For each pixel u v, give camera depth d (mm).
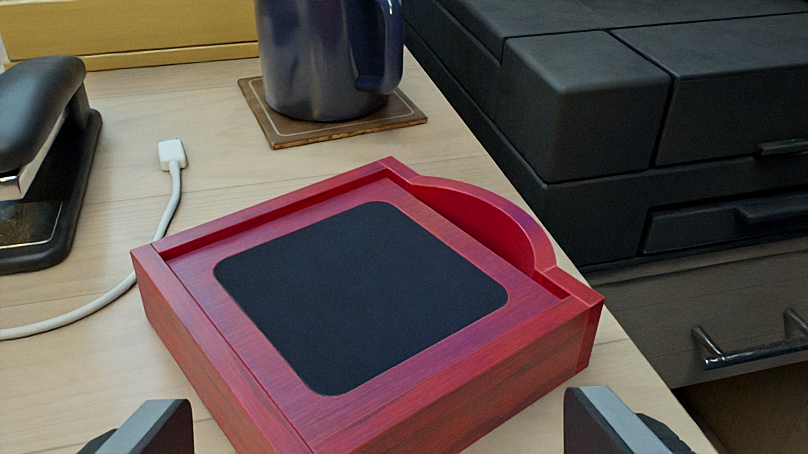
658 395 242
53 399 239
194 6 464
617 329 269
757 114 471
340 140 394
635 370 252
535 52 468
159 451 106
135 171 364
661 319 596
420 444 203
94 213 332
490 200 283
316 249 261
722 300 603
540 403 239
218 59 488
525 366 221
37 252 293
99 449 99
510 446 224
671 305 589
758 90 460
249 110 425
